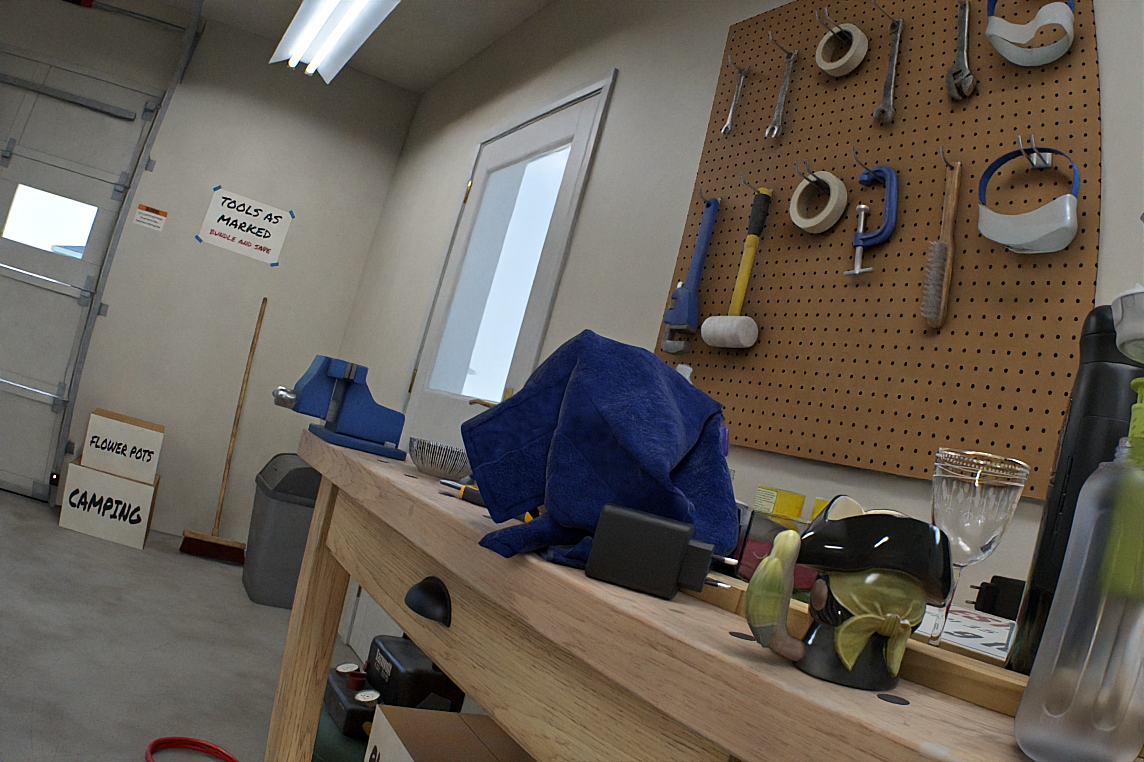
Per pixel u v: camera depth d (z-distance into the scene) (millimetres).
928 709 343
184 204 3503
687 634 432
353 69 3868
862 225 1207
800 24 1481
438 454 1062
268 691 2122
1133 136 824
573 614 521
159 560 3052
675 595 550
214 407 3655
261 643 2517
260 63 3617
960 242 1049
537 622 555
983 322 988
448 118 3469
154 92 3320
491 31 3161
